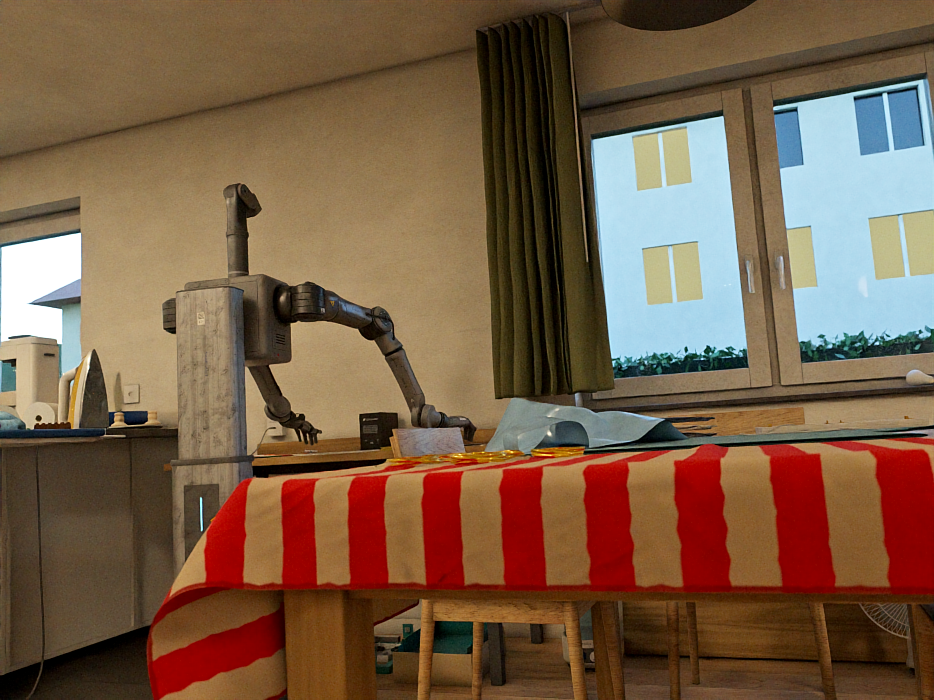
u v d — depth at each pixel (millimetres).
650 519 613
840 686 2275
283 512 726
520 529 646
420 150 3395
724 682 2373
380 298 3396
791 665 2497
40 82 3417
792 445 941
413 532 679
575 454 1014
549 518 639
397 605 1075
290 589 755
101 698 2591
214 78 3476
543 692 2381
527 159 3051
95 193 3984
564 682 2464
